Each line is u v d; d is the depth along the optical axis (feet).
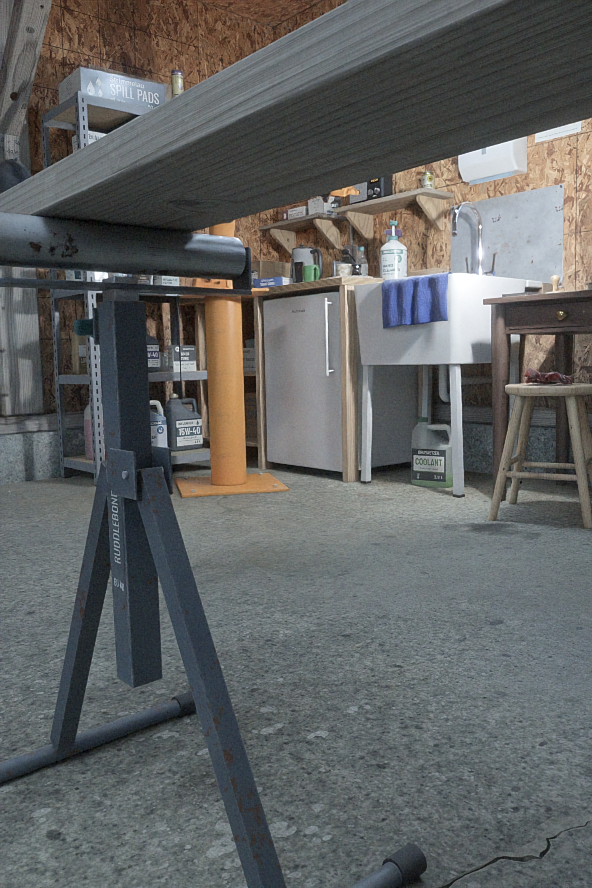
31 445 11.657
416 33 1.180
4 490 10.853
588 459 8.270
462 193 11.715
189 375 11.915
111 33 12.437
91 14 12.180
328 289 11.208
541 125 1.620
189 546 7.336
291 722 3.733
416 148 1.768
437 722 3.696
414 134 1.659
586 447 8.398
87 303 10.705
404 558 6.722
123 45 12.596
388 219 12.903
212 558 6.873
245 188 2.106
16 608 5.573
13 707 3.955
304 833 2.849
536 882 2.546
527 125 1.617
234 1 13.547
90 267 2.468
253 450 14.609
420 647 4.658
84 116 10.433
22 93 10.897
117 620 2.703
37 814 3.002
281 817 2.953
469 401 11.990
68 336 12.337
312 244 14.395
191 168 1.877
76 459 11.632
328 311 10.886
